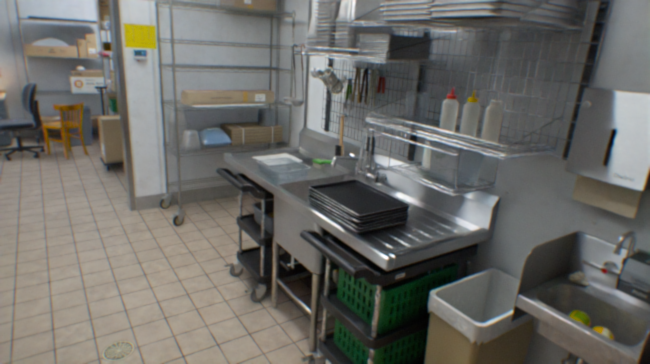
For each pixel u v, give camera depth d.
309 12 3.298
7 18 6.556
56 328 2.620
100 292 3.008
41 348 2.448
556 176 1.845
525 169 1.962
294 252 2.540
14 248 3.536
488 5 1.391
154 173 4.444
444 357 1.862
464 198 2.207
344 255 2.010
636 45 1.543
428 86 2.388
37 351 2.423
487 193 2.132
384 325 1.991
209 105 4.040
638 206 1.600
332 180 2.935
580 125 1.629
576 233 1.781
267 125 4.639
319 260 2.356
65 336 2.555
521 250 2.030
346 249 2.076
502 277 2.095
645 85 1.535
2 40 6.599
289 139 4.560
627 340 1.581
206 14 4.270
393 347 2.089
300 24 4.361
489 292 2.151
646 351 1.335
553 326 1.543
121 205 4.555
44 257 3.425
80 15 7.054
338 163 3.129
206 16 4.275
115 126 5.537
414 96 2.486
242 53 4.589
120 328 2.653
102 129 5.462
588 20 1.665
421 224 2.199
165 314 2.813
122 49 3.950
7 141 6.493
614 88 1.618
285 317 2.856
